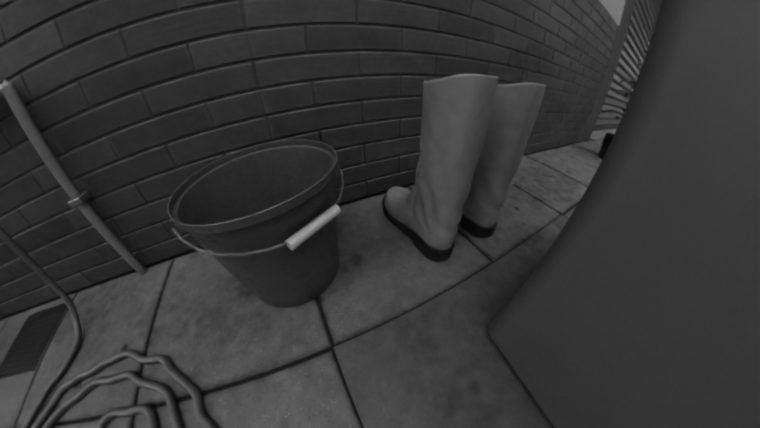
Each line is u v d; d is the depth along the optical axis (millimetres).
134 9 178
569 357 169
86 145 236
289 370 283
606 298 132
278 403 242
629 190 106
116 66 209
